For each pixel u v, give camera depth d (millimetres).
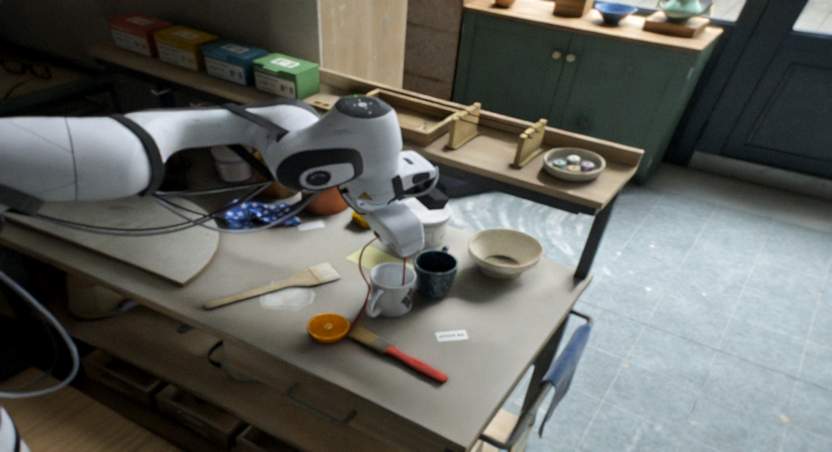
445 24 3182
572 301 1316
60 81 1711
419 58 3368
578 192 1098
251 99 1339
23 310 1647
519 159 1144
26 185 708
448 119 1240
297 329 1206
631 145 3048
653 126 2938
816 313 2457
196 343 1571
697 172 3312
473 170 1165
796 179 3136
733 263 2682
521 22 2947
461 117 1172
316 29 1405
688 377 2149
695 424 1997
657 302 2448
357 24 1506
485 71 3183
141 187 779
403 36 1693
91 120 752
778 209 3051
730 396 2097
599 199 1082
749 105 3049
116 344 1560
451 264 1293
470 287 1334
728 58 2959
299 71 1307
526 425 1138
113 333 1589
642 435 1949
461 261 1406
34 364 2056
